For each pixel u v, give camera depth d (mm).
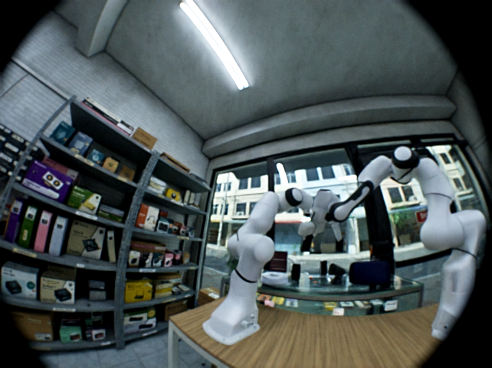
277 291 512
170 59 907
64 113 434
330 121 1201
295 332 243
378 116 838
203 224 1841
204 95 1418
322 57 710
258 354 167
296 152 1502
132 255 740
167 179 1477
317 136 1385
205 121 1866
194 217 1905
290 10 375
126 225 723
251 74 1100
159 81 1163
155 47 732
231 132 1955
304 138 1484
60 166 397
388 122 818
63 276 278
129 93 1013
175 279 1214
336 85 937
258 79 1148
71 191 437
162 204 1327
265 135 1680
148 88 1234
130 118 1082
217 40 720
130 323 498
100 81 660
